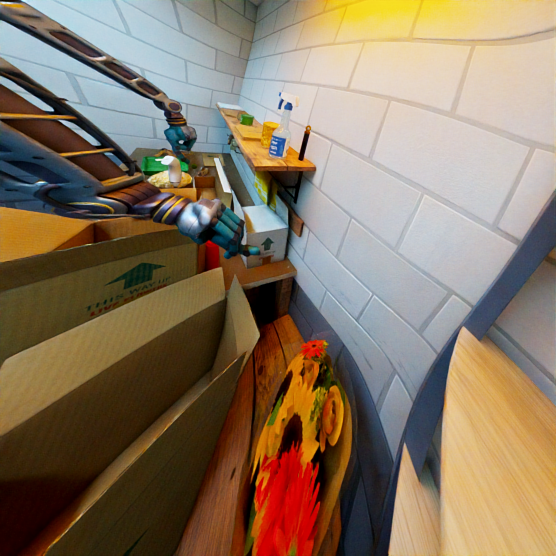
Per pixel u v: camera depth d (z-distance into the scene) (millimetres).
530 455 267
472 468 236
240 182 1606
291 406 481
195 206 472
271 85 1237
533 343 337
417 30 505
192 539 643
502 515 230
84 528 388
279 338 922
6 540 615
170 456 458
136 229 672
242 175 1670
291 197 982
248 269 838
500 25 366
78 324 562
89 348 524
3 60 354
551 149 315
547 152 317
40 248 534
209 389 439
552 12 323
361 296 654
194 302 619
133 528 477
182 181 1170
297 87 968
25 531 632
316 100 839
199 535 645
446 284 451
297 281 983
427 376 434
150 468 430
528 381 329
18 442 520
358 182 666
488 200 397
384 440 583
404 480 450
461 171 444
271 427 467
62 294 517
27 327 523
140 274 570
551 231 279
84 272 512
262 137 820
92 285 532
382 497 593
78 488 664
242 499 443
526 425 285
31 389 502
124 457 696
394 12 559
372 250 624
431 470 487
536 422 293
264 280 828
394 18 560
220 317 702
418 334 495
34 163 374
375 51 617
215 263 746
